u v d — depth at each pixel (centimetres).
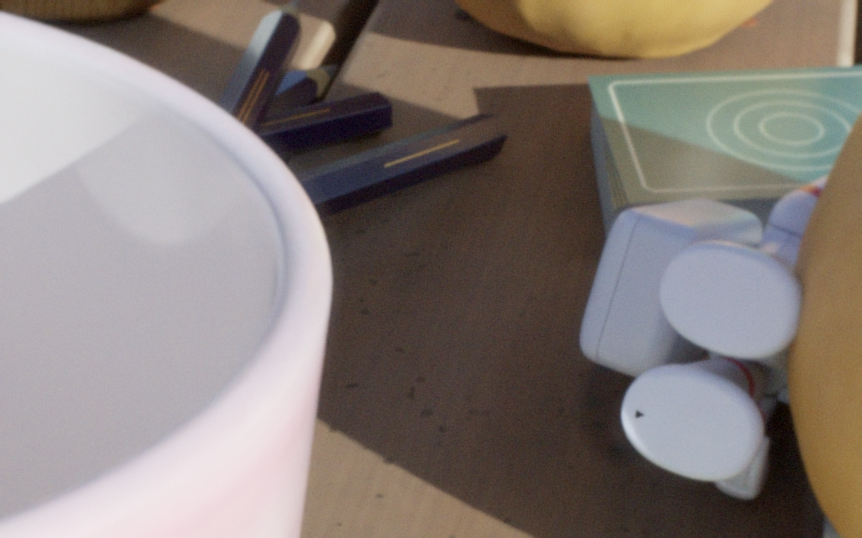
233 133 19.9
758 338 28.2
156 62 49.3
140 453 14.0
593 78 44.4
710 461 28.8
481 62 48.9
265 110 41.7
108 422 23.4
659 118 42.6
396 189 41.2
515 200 42.9
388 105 45.0
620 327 32.6
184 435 14.3
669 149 41.4
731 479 31.7
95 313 22.9
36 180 22.7
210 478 14.3
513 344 38.1
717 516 33.4
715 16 45.9
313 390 16.6
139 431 22.9
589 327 33.0
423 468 34.7
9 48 22.1
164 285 21.6
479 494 34.1
